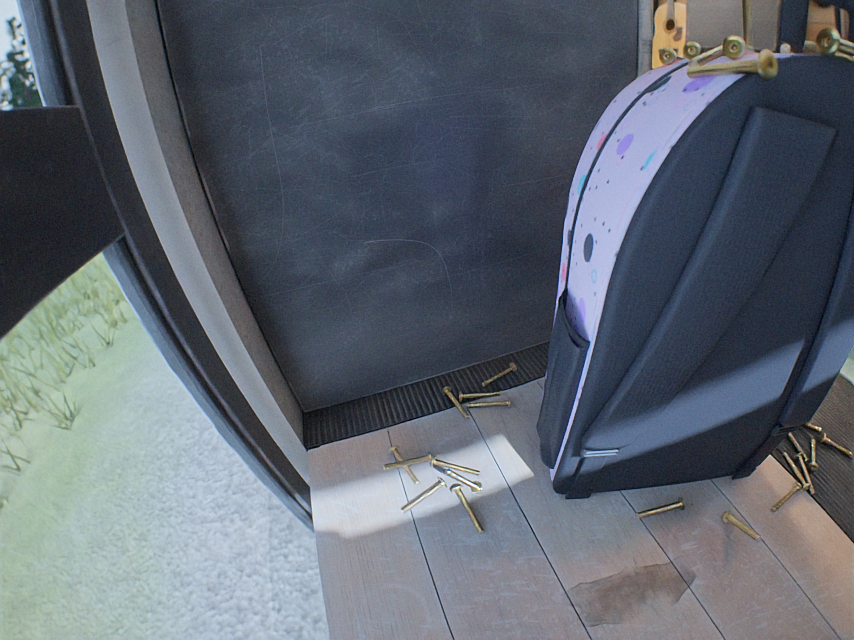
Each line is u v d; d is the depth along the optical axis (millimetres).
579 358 251
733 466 316
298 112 288
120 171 178
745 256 153
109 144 163
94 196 149
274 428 411
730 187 136
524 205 428
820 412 362
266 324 405
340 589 293
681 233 166
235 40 227
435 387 532
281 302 396
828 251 150
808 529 240
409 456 432
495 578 295
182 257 263
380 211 376
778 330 193
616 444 270
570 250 284
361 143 326
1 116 70
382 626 261
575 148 401
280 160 308
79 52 116
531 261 483
